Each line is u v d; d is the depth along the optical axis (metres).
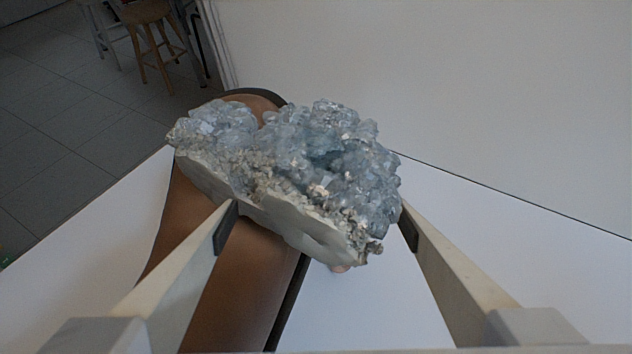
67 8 3.227
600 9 0.287
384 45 0.421
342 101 0.524
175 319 0.084
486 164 0.455
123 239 0.459
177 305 0.086
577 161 0.385
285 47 0.514
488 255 0.411
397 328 0.363
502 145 0.423
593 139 0.360
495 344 0.066
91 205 0.501
